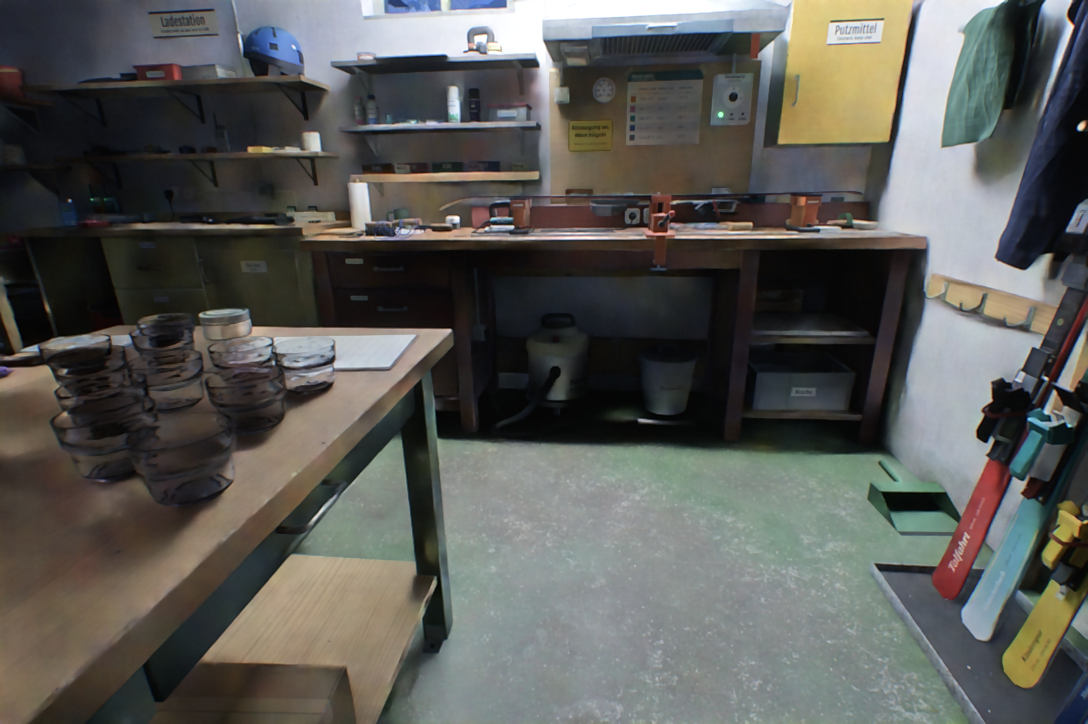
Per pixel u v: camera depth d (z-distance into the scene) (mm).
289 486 582
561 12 2070
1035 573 1454
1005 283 1605
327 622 1144
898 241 1983
